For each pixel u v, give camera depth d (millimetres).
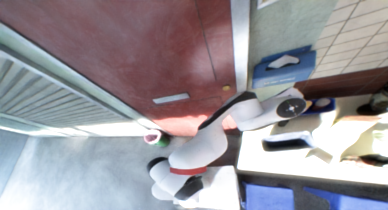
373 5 387
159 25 502
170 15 464
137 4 447
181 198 367
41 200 3865
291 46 533
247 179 1429
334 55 542
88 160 3175
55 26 570
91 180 2882
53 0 473
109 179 2587
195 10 439
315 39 496
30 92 1308
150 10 458
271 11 435
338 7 402
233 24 456
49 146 4792
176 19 473
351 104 696
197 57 614
